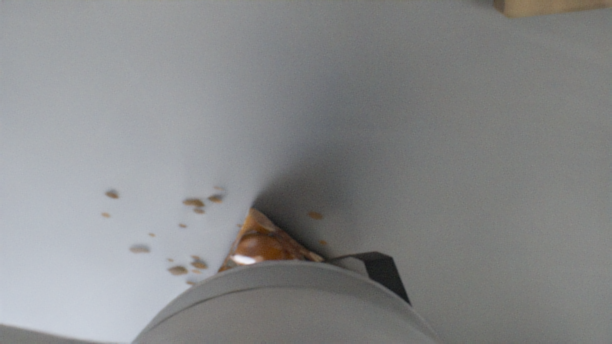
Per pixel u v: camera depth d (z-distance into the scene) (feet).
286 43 0.661
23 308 0.820
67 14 0.658
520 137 0.692
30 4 0.655
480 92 0.673
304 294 0.309
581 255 0.751
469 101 0.678
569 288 0.770
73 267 0.790
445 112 0.684
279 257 0.694
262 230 0.716
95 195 0.746
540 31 0.644
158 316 0.367
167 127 0.706
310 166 0.718
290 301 0.294
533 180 0.713
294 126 0.699
